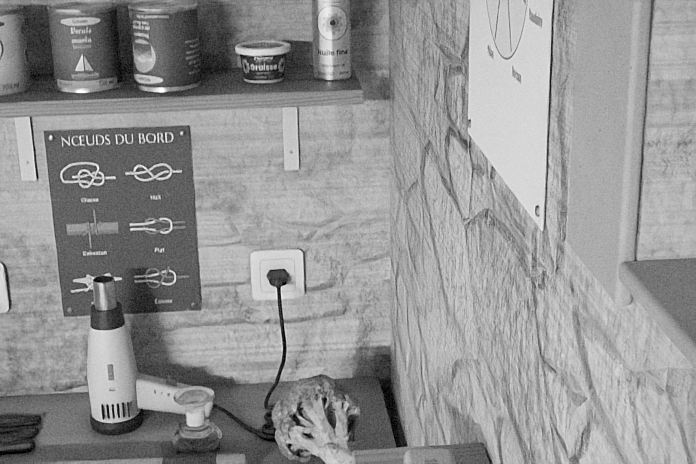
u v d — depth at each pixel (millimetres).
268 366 1955
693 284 598
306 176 1850
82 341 1910
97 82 1620
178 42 1598
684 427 573
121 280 1877
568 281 784
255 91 1606
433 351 1450
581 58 690
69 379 1930
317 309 1928
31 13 1727
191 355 1936
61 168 1806
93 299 1883
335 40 1648
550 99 811
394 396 1936
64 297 1877
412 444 1713
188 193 1838
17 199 1820
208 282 1895
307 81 1667
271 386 1945
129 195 1831
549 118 816
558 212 803
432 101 1366
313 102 1606
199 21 1754
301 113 1816
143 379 1803
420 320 1561
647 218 627
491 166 1031
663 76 601
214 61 1776
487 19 1002
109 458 1724
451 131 1239
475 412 1167
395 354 1892
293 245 1887
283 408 1647
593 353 731
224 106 1596
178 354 1933
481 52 1036
